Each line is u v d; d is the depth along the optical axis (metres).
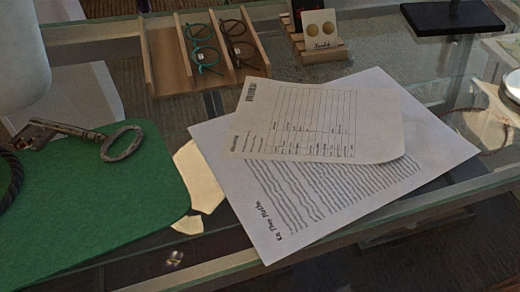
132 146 0.453
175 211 0.409
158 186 0.428
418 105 0.569
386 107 0.559
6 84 0.470
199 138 0.485
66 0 1.290
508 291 0.821
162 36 0.618
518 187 0.519
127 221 0.396
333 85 0.582
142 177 0.434
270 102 0.543
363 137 0.513
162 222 0.399
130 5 2.530
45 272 0.354
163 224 0.397
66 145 0.455
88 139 0.456
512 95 0.590
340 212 0.430
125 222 0.395
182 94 0.535
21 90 0.482
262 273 0.404
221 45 0.578
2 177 0.417
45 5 1.213
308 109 0.540
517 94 0.592
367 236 0.442
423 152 0.502
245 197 0.432
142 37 0.573
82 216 0.395
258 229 0.406
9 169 0.425
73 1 1.405
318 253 0.423
